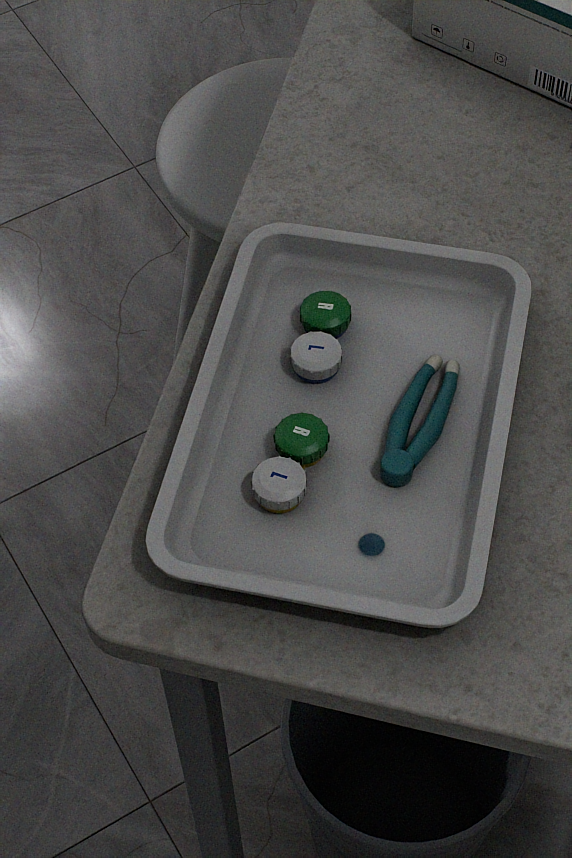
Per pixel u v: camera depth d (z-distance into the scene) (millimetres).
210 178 1482
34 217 2075
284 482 854
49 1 2372
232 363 929
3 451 1827
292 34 2305
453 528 854
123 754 1579
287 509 860
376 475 878
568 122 1068
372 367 929
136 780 1559
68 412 1862
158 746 1582
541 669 802
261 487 853
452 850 1281
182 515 859
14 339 1938
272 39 2299
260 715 1601
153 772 1564
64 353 1921
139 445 1827
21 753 1581
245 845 1513
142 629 824
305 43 1130
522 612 824
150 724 1598
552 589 832
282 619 825
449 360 920
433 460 884
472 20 1074
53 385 1889
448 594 825
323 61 1117
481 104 1082
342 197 1027
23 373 1902
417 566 839
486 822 1247
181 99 1554
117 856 1509
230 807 1162
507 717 785
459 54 1109
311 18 1148
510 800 1258
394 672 803
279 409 910
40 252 2033
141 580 843
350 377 924
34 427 1849
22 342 1934
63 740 1589
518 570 840
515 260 987
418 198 1025
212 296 974
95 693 1622
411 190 1030
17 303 1977
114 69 2265
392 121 1074
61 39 2313
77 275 2005
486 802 1459
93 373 1899
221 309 936
